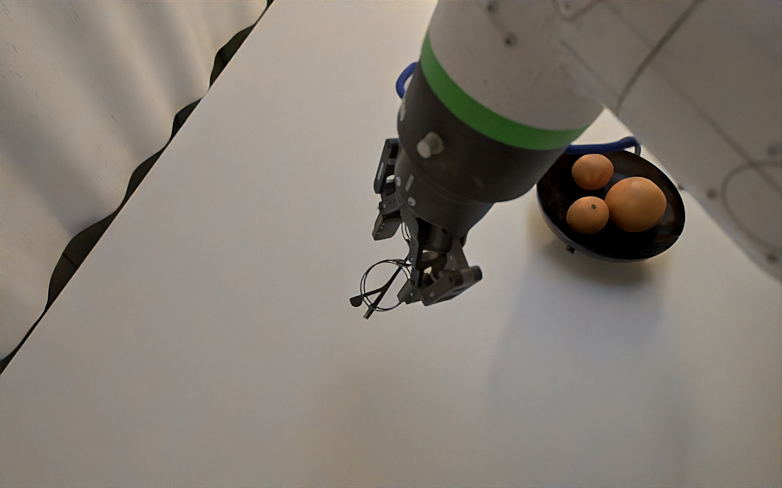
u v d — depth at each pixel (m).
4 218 0.549
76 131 0.591
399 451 0.527
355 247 0.662
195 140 0.759
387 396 0.557
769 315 0.619
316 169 0.733
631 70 0.170
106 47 0.598
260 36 0.898
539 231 0.681
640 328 0.607
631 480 0.516
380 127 0.781
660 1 0.153
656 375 0.576
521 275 0.643
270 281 0.632
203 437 0.531
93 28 0.574
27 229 0.585
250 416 0.543
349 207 0.697
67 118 0.574
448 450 0.528
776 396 0.565
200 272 0.638
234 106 0.800
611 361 0.584
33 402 0.547
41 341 0.585
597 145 0.306
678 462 0.526
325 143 0.761
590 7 0.172
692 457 0.529
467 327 0.604
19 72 0.501
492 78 0.223
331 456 0.523
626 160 0.688
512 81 0.219
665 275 0.647
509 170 0.267
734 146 0.152
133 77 0.652
